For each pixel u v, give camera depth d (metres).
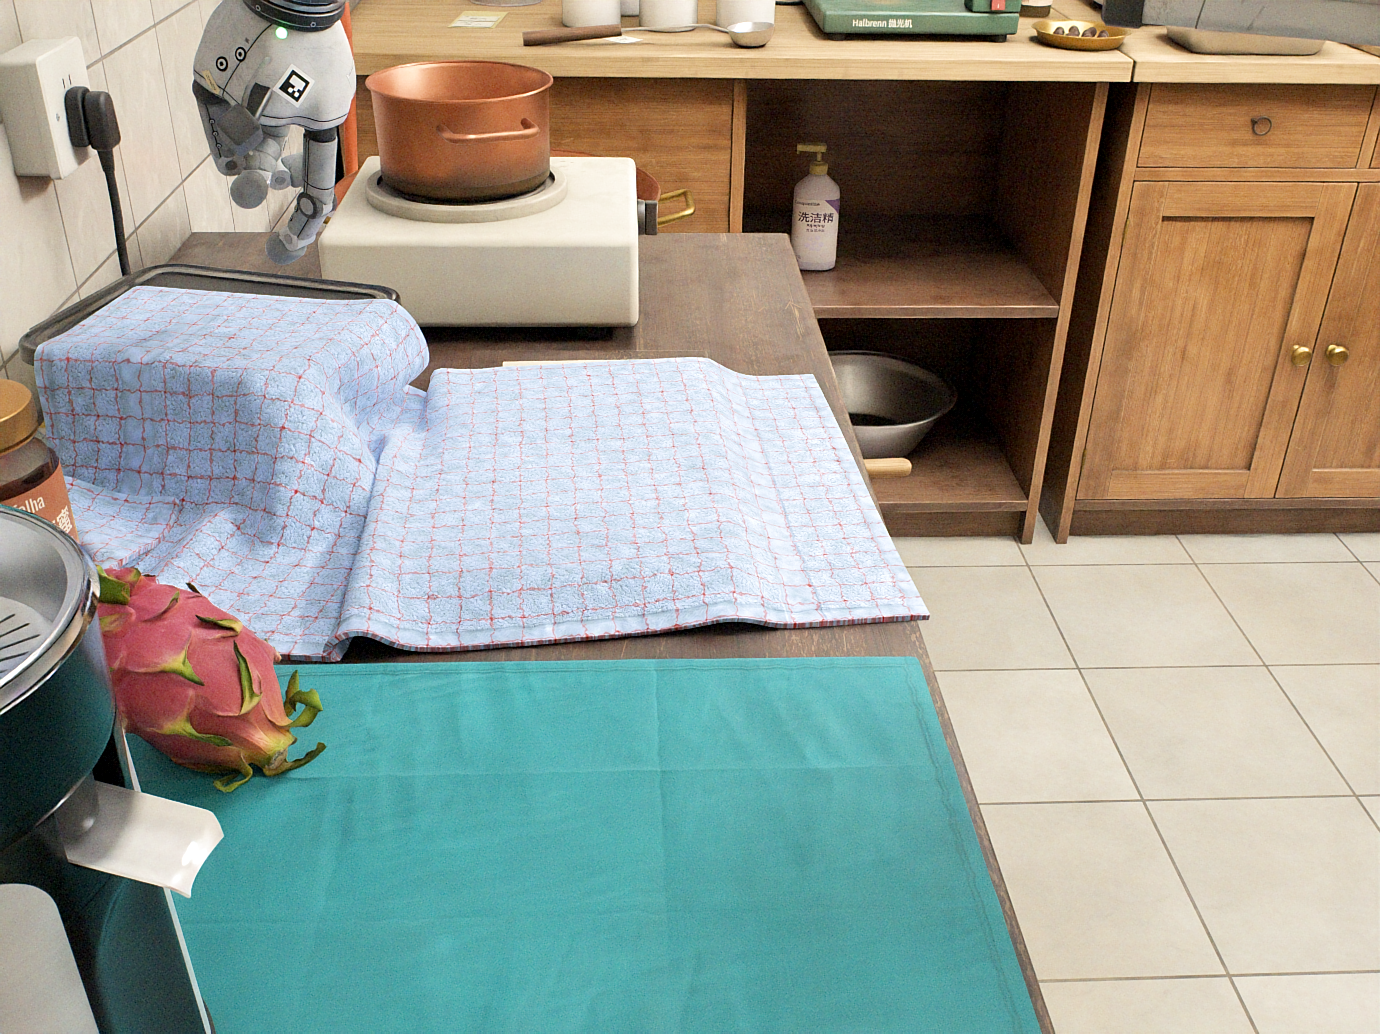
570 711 0.707
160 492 0.867
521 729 0.693
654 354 1.075
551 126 2.000
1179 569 2.353
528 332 1.155
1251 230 2.147
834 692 0.726
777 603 0.790
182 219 1.343
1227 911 1.663
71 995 0.397
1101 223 2.172
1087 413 2.287
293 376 0.850
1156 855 1.745
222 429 0.852
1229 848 1.759
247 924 0.575
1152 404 2.295
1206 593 2.288
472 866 0.609
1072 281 2.165
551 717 0.702
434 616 0.765
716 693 0.723
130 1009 0.432
